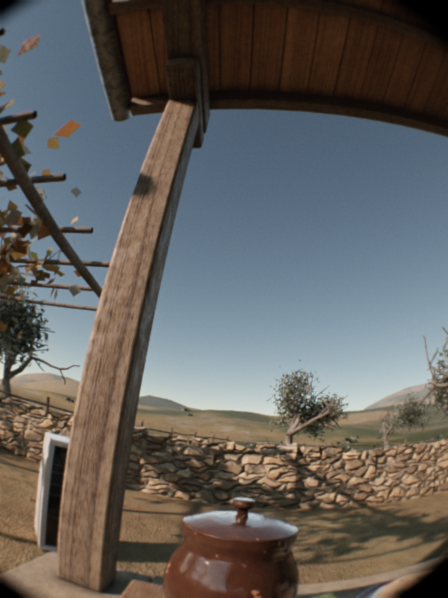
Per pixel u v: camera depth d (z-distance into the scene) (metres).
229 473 4.536
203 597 0.212
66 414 4.948
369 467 4.396
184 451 4.695
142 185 0.917
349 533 2.642
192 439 4.793
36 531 1.662
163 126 1.043
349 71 1.242
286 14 1.010
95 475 0.589
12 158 1.594
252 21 1.047
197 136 1.302
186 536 0.277
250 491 4.381
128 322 0.736
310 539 2.560
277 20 1.031
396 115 1.356
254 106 1.404
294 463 4.554
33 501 2.464
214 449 4.689
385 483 4.253
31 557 1.282
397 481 4.232
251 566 0.234
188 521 0.294
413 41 0.972
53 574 0.481
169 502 3.997
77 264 2.727
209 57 1.234
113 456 0.609
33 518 2.000
